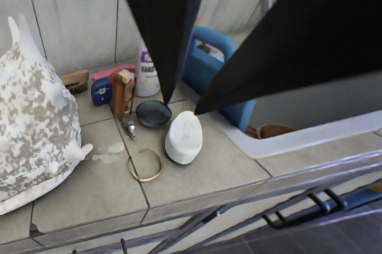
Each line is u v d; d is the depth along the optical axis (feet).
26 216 0.698
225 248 2.788
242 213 1.164
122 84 0.830
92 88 1.043
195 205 0.717
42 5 1.125
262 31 0.177
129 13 1.243
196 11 0.191
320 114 1.184
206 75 0.845
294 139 0.702
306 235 2.708
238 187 0.648
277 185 0.708
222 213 0.996
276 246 2.687
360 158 0.637
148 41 0.179
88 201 0.692
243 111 0.706
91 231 0.736
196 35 0.780
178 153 0.666
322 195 1.214
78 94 1.287
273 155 0.675
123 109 0.914
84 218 0.648
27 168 0.555
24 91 0.476
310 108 1.230
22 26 0.440
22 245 0.709
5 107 0.476
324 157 0.634
